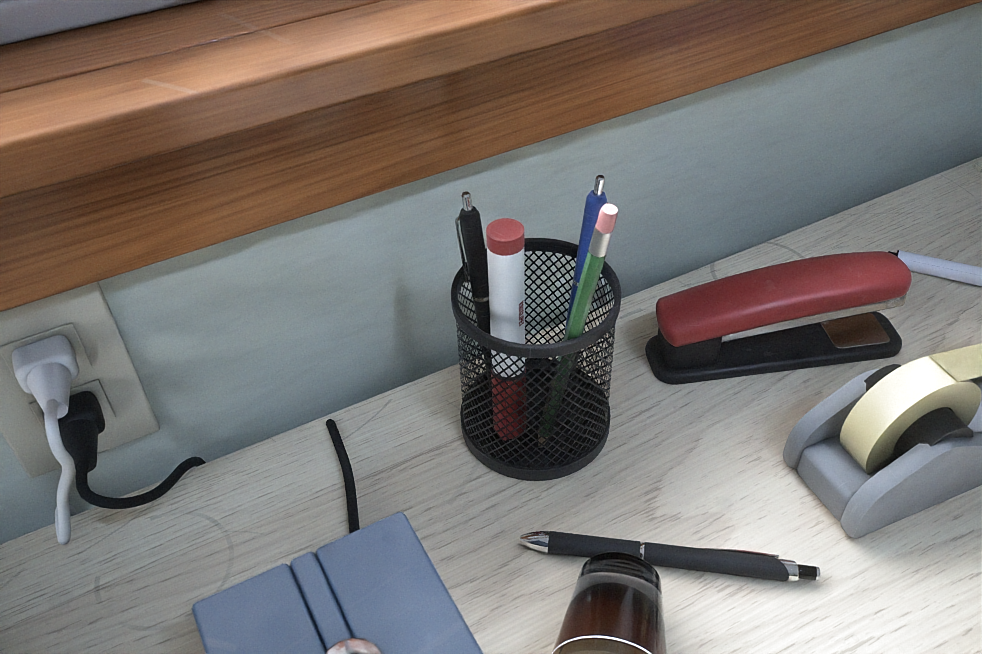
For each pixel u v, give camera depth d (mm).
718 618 410
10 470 474
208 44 386
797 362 518
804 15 529
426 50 390
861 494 423
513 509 458
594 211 425
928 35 621
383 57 382
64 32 400
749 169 616
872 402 424
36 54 384
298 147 422
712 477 468
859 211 633
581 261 443
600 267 374
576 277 450
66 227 391
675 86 514
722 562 420
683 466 474
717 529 445
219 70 368
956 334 540
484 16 397
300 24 398
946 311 555
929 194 646
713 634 405
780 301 488
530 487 468
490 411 503
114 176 388
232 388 513
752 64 533
